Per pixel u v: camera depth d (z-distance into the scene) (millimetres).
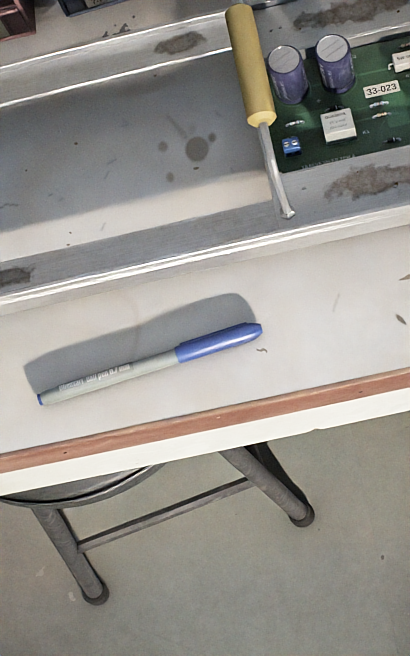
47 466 945
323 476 1643
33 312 898
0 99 902
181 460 1681
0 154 940
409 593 1580
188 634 1611
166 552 1648
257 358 860
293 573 1612
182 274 861
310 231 831
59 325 891
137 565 1649
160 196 908
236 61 794
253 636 1597
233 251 840
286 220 834
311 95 871
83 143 931
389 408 951
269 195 894
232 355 863
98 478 1179
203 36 889
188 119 922
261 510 1644
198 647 1604
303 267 874
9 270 860
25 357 888
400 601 1579
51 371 882
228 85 925
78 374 878
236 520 1645
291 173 844
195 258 841
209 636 1606
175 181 909
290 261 876
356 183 834
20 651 1641
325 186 837
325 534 1620
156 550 1651
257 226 839
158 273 853
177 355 859
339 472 1641
